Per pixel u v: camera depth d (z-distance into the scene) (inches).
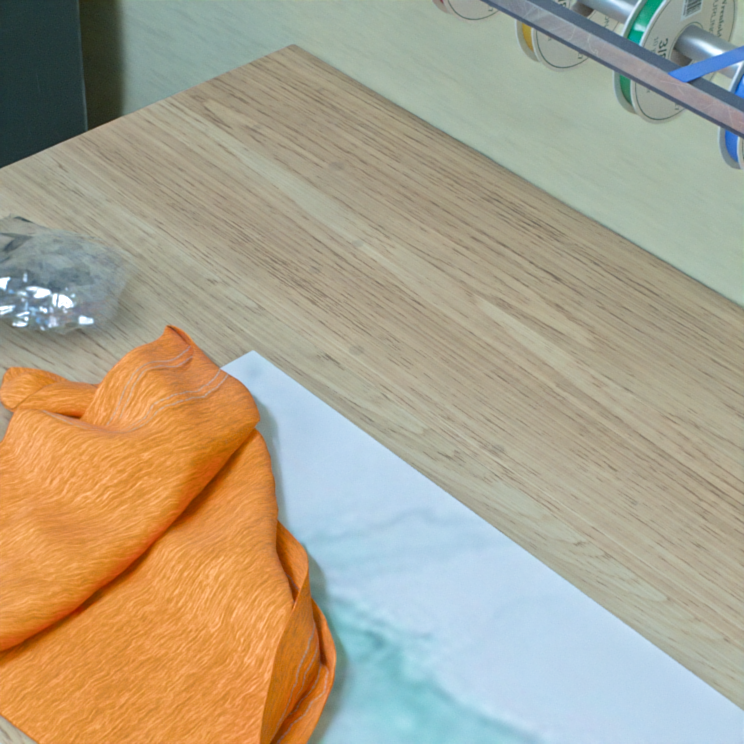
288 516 38.64
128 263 45.24
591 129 46.46
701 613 37.11
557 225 47.29
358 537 38.26
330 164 48.99
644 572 37.92
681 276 45.83
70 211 46.82
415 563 37.75
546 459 40.43
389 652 35.88
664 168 45.16
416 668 35.59
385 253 46.03
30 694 34.59
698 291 45.39
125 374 40.08
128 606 36.28
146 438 38.21
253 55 55.82
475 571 37.65
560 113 47.04
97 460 38.03
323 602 36.81
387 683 35.27
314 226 46.78
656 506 39.44
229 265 45.36
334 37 52.54
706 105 32.81
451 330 43.77
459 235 46.76
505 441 40.83
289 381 42.00
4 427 40.46
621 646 36.26
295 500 39.02
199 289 44.57
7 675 34.92
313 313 44.04
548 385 42.37
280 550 37.68
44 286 44.39
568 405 41.86
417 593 37.11
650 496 39.67
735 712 35.10
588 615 36.86
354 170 48.82
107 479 37.93
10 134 58.53
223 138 49.73
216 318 43.73
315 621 36.19
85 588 36.07
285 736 34.11
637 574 37.87
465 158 49.49
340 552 37.90
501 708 34.93
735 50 34.39
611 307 44.74
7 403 40.42
